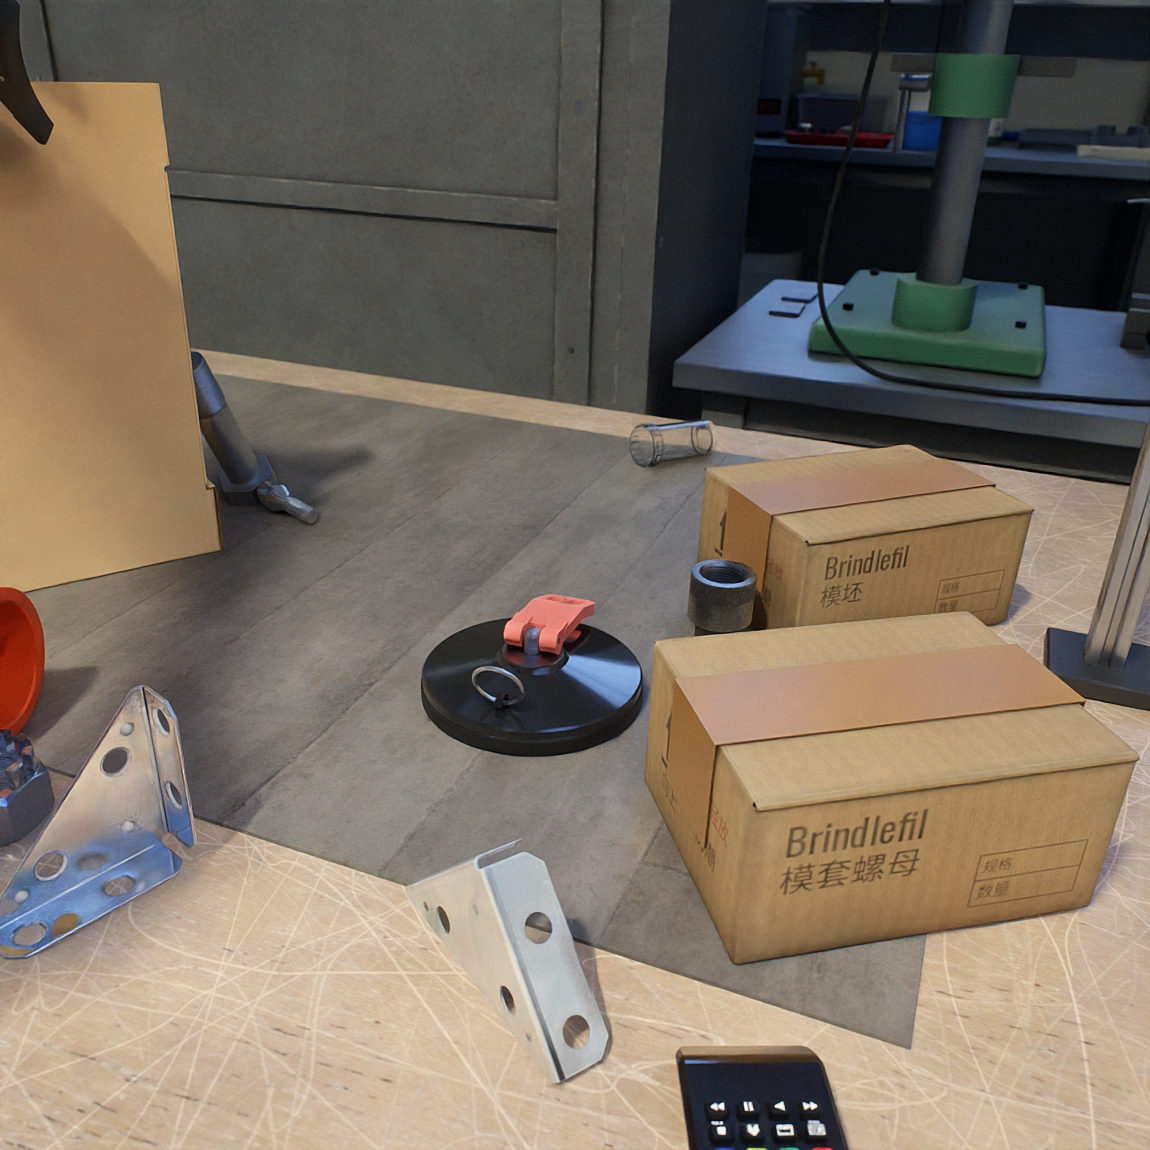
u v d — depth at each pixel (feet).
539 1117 1.154
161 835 1.519
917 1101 1.184
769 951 1.339
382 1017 1.267
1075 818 1.360
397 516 2.597
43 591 2.196
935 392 3.676
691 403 4.746
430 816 1.588
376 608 2.170
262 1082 1.183
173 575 2.278
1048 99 9.492
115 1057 1.207
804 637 1.580
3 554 2.133
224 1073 1.192
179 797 1.611
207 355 3.903
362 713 1.827
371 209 4.134
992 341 3.884
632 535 2.534
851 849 1.290
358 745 1.744
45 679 1.896
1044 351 3.815
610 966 1.347
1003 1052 1.246
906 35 9.692
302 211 4.268
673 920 1.411
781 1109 1.086
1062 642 2.056
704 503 2.241
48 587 2.212
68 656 1.968
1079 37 9.224
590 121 3.684
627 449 3.082
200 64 4.168
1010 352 3.847
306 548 2.418
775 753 1.315
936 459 2.303
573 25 3.575
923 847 1.318
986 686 1.462
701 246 4.398
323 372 3.744
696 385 3.957
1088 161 7.498
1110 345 4.371
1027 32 9.347
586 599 2.231
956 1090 1.198
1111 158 7.774
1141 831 1.615
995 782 1.298
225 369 3.744
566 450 3.060
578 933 1.385
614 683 1.828
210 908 1.418
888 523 1.979
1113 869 1.536
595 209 3.819
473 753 1.733
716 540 2.213
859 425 3.926
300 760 1.703
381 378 3.697
